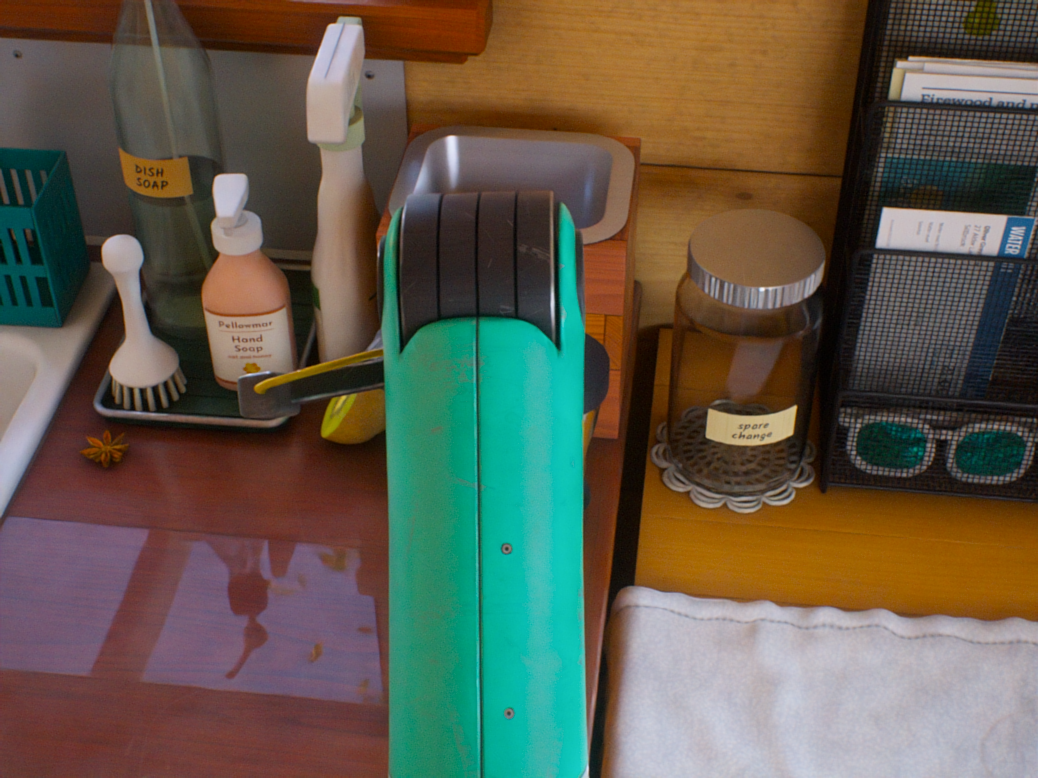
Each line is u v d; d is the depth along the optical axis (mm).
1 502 1078
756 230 1068
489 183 1145
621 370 1100
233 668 980
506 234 607
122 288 1099
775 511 1131
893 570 1088
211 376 1177
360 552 1051
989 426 1105
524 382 599
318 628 1003
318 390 689
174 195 1123
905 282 1056
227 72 1193
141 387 1135
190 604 1019
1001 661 1019
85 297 1241
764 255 1047
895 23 1031
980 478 1115
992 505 1133
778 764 963
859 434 1105
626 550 1470
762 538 1112
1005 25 1016
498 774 578
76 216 1227
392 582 612
